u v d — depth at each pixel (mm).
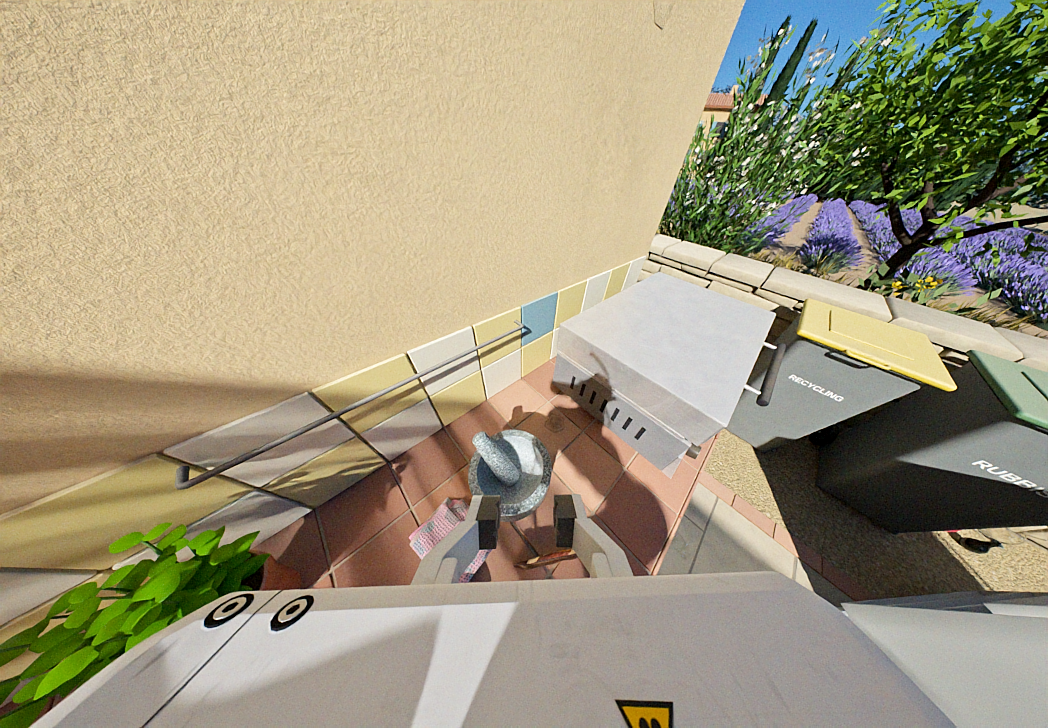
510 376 768
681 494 583
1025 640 638
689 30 513
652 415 534
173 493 315
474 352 581
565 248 623
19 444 221
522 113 369
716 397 462
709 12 525
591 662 55
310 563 439
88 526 276
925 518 1182
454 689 51
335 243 299
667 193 859
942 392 1153
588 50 387
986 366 1033
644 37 445
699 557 1182
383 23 234
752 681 53
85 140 172
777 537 1269
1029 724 631
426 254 384
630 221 783
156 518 317
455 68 288
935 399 1162
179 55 179
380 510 509
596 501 556
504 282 537
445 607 64
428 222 360
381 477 558
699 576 76
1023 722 639
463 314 505
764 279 1629
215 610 62
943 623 762
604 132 503
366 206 300
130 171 189
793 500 1426
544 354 852
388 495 531
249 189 233
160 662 52
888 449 1211
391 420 513
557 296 704
